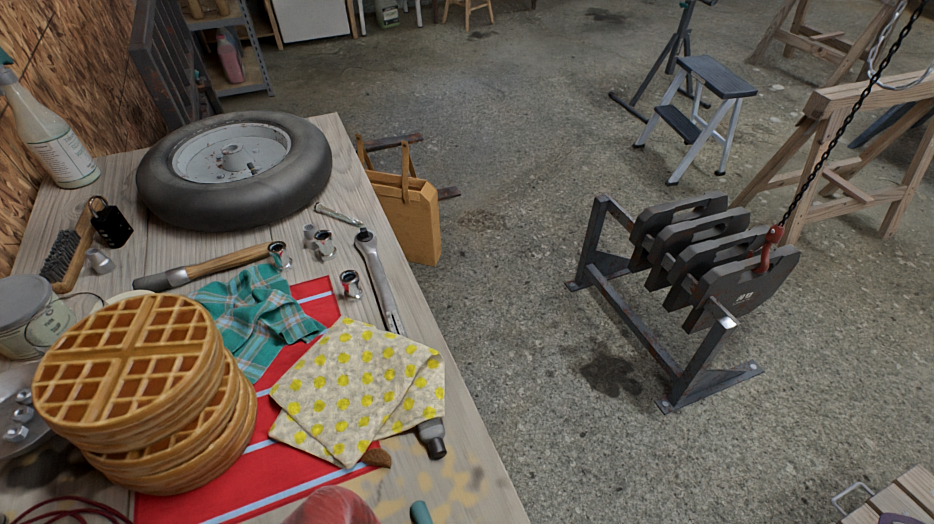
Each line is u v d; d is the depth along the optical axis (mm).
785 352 1778
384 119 2988
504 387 1678
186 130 1001
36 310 677
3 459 587
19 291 698
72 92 1379
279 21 3616
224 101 3157
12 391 661
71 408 458
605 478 1460
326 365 660
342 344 675
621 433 1560
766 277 1418
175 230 919
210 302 770
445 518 562
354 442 597
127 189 1010
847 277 2042
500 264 2100
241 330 734
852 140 2806
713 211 1602
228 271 842
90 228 897
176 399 473
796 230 1976
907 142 2790
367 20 4196
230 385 557
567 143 2789
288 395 641
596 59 3612
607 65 3537
